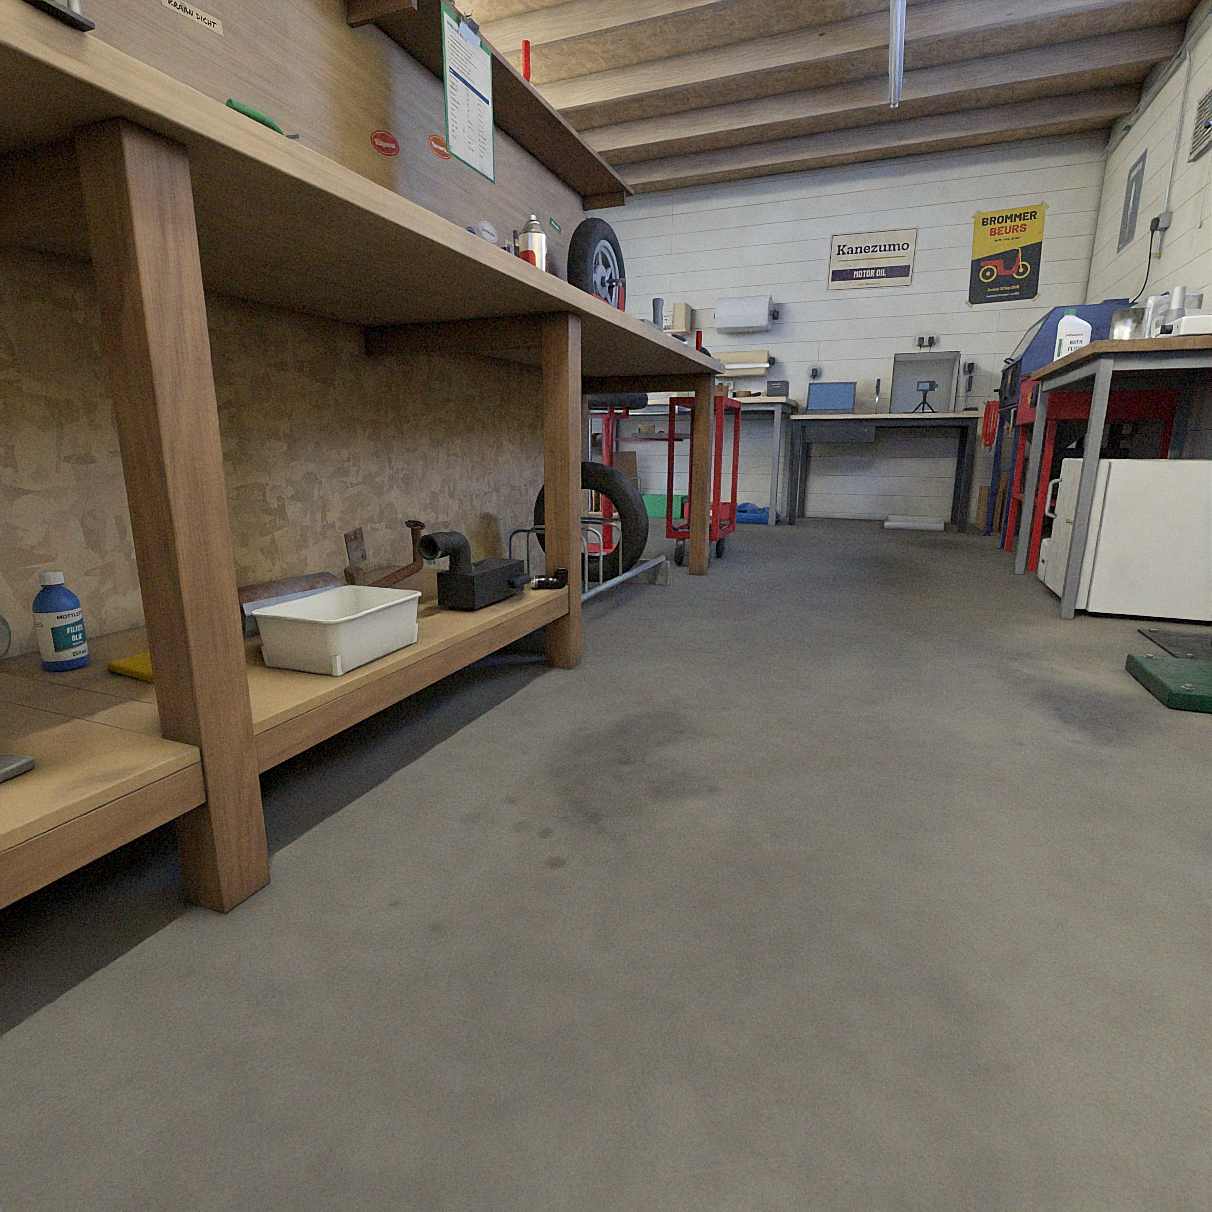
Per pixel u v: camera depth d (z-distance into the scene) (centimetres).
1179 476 213.5
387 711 146.6
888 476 525.8
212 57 134.0
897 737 134.5
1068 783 116.3
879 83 377.2
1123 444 359.9
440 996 70.8
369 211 90.5
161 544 73.9
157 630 77.0
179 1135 56.4
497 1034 66.2
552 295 140.4
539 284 134.6
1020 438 365.1
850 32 327.1
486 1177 53.3
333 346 169.3
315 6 155.6
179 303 71.1
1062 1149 55.6
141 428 71.5
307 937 79.2
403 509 199.6
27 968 74.3
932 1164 54.4
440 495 215.8
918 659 184.0
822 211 506.3
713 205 533.7
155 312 68.9
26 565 112.0
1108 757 126.1
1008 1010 69.3
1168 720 143.4
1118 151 415.6
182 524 73.5
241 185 81.4
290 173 78.3
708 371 280.1
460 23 167.8
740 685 163.4
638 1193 52.2
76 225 74.1
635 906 84.8
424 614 139.9
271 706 90.3
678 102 406.4
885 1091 60.5
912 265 491.5
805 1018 68.2
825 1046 65.1
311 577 134.7
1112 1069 62.8
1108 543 224.0
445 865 92.9
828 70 371.3
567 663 174.2
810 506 551.4
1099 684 165.1
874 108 383.8
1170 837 100.3
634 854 95.6
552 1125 57.4
